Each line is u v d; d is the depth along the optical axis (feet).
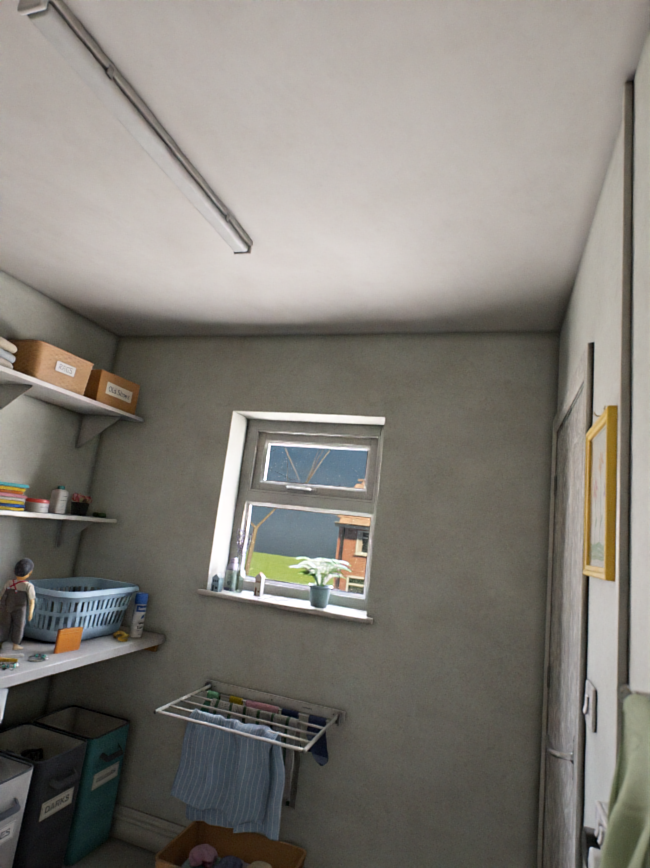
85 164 4.957
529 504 7.077
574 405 5.485
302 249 6.022
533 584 6.860
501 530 7.118
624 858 1.496
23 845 6.385
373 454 8.594
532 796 6.380
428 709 6.939
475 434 7.493
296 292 7.148
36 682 8.522
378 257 6.004
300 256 6.184
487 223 5.141
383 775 6.942
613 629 3.154
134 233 6.102
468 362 7.742
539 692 6.584
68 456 8.911
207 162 4.729
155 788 7.874
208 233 5.915
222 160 4.679
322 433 8.874
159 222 5.807
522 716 6.588
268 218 5.488
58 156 4.886
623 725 1.752
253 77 3.766
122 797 8.006
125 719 8.170
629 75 3.413
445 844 6.558
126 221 5.865
